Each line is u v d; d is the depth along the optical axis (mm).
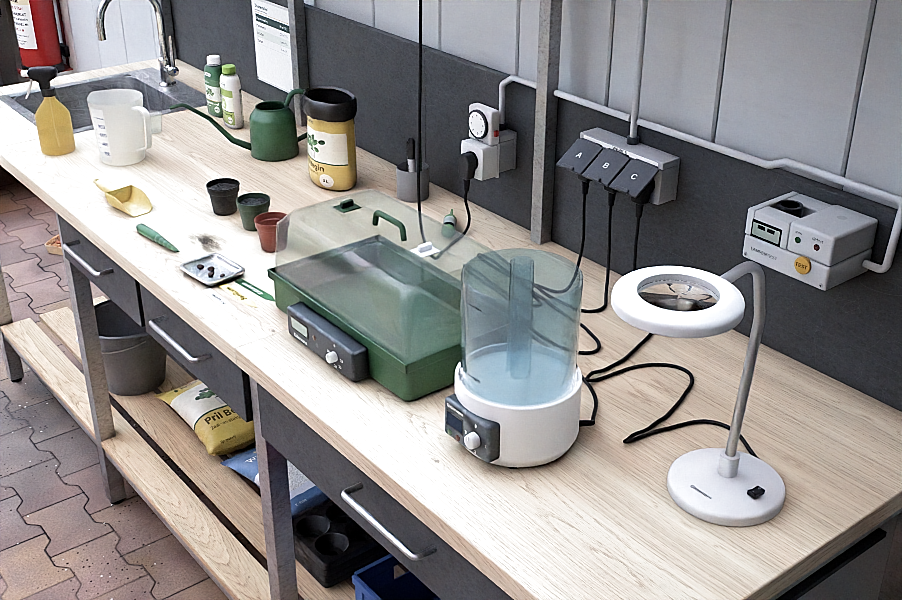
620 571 1364
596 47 2015
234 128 2805
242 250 2176
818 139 1699
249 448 2771
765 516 1441
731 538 1419
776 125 1753
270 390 1777
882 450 1588
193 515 2540
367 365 1741
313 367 1788
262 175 2528
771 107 1750
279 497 2006
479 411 1515
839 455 1577
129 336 2862
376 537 1671
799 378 1760
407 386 1675
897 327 1637
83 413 2909
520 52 2184
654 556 1389
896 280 1615
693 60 1846
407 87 2454
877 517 1484
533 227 2198
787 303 1787
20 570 2681
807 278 1604
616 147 1929
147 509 2887
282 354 1824
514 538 1419
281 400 1754
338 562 2295
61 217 2474
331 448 1706
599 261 2117
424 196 2391
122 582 2645
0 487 2968
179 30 3303
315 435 1739
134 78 3198
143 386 2976
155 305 2151
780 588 1376
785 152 1754
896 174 1610
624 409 1681
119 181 2495
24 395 3367
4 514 2868
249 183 2485
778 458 1571
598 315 1943
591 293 2016
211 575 2414
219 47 3126
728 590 1335
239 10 2969
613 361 1805
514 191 2260
